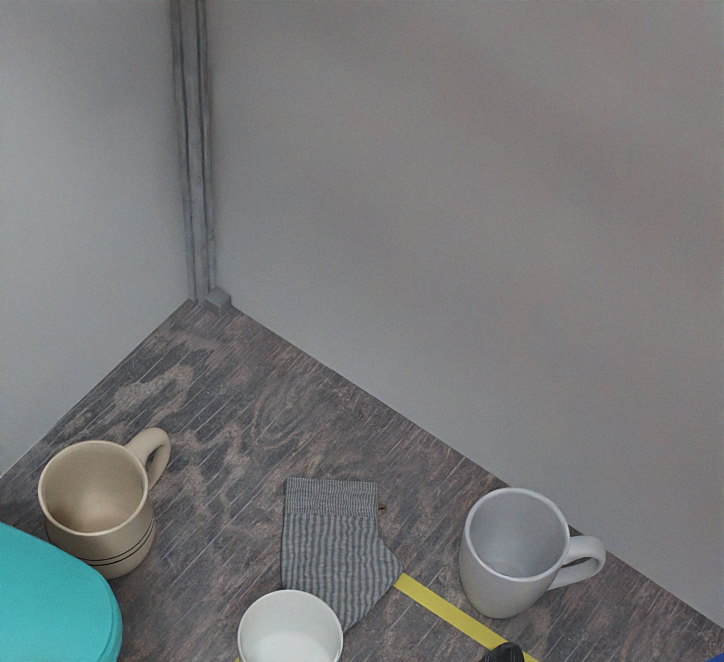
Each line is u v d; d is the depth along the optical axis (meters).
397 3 0.818
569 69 0.763
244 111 1.012
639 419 0.958
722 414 0.890
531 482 1.118
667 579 1.080
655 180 0.781
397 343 1.105
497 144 0.853
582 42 0.740
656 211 0.799
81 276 1.069
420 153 0.912
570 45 0.748
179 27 0.957
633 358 0.914
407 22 0.825
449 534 1.121
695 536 1.012
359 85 0.901
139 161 1.038
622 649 1.066
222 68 0.990
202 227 1.148
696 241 0.793
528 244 0.904
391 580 1.079
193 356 1.217
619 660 1.061
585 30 0.732
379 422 1.180
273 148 1.023
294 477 1.145
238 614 1.083
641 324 0.883
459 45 0.809
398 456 1.161
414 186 0.942
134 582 1.098
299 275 1.131
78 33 0.876
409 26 0.826
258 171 1.059
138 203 1.075
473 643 1.069
